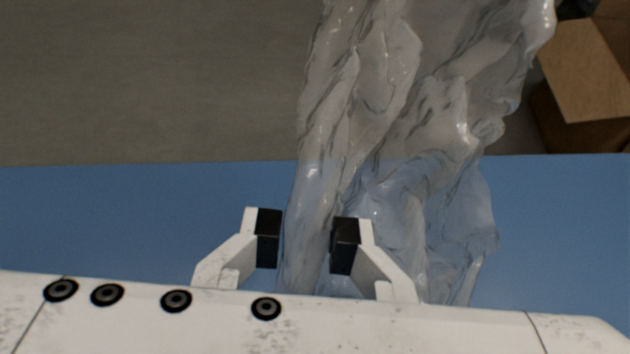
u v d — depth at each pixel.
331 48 1.754
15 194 0.482
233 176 0.527
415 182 0.553
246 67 1.638
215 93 1.546
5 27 1.622
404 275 0.136
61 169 0.506
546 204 0.556
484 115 1.635
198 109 1.495
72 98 1.462
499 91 1.721
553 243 0.524
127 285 0.109
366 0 1.971
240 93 1.559
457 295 0.473
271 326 0.105
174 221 0.485
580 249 0.523
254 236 0.142
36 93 1.458
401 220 0.519
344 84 1.644
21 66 1.519
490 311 0.120
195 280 0.122
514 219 0.537
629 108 1.145
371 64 1.726
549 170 0.589
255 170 0.536
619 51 1.485
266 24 1.795
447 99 1.661
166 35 1.691
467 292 0.476
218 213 0.497
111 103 1.468
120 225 0.475
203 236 0.479
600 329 0.119
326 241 0.492
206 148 1.406
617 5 1.324
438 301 0.466
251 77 1.611
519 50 1.889
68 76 1.516
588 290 0.493
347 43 1.783
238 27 1.765
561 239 0.528
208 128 1.453
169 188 0.508
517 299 0.478
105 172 0.511
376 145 1.492
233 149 1.416
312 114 1.540
